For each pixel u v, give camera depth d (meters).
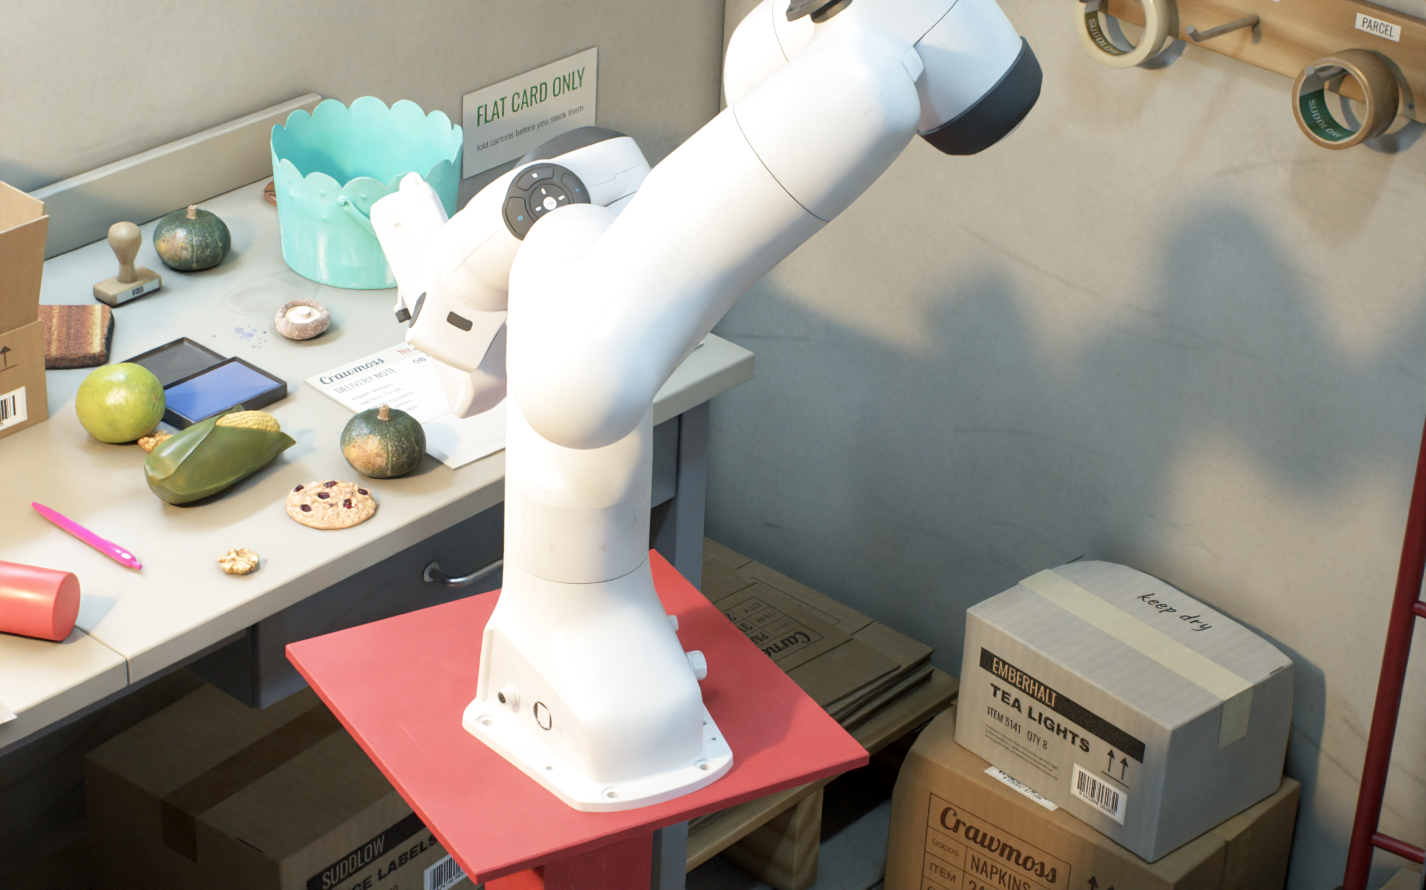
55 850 3.455
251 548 2.660
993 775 3.566
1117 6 3.371
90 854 3.282
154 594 2.592
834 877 3.786
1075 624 3.511
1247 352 3.443
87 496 2.721
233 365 2.906
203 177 3.219
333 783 3.195
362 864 3.185
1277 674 3.454
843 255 3.798
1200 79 3.356
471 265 2.555
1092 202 3.514
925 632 3.933
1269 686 3.452
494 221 2.506
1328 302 3.348
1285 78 3.284
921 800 3.625
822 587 4.030
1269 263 3.381
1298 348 3.395
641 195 2.275
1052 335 3.622
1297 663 3.551
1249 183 3.362
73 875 3.369
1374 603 3.448
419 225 2.679
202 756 3.224
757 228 2.249
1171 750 3.364
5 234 2.681
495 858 2.326
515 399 2.391
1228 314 3.442
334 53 3.323
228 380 2.881
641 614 2.422
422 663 2.543
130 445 2.799
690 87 3.795
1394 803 3.529
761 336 3.942
